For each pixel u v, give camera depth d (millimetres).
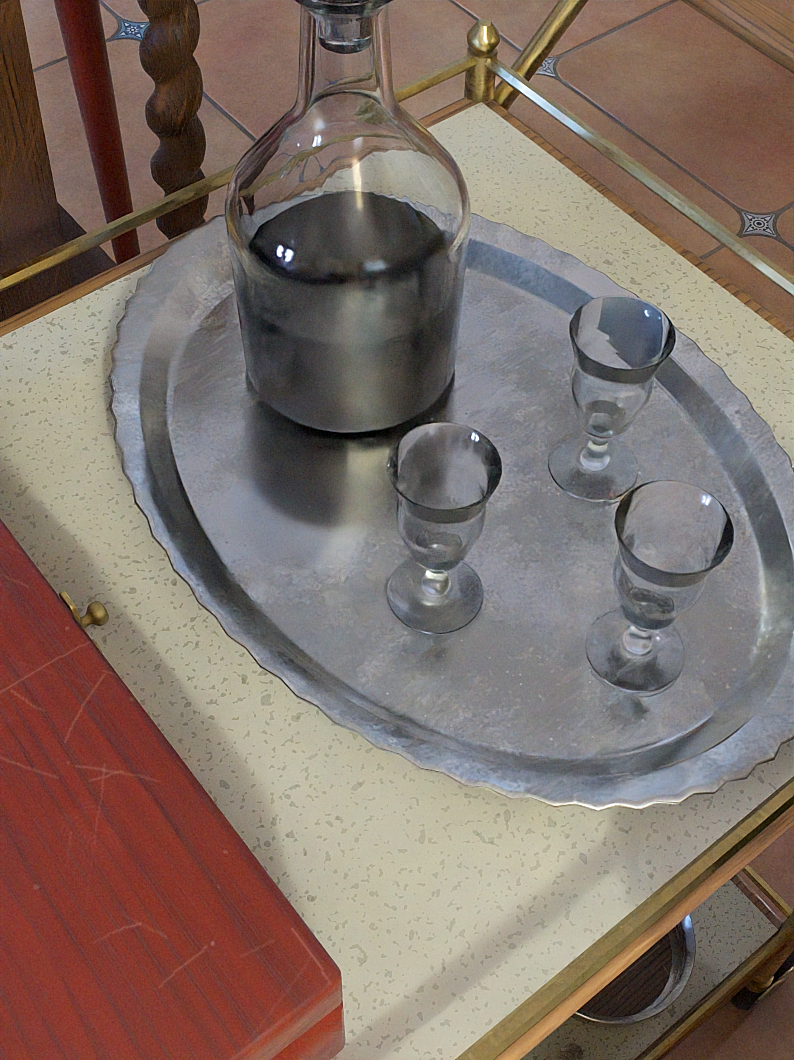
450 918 497
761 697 542
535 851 513
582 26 2067
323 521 604
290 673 538
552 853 513
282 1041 408
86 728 452
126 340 645
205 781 528
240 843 429
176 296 672
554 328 678
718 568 592
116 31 2040
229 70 1985
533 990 482
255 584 583
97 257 1083
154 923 413
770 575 586
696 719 547
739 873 1261
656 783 513
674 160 1881
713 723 542
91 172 1842
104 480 616
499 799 526
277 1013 397
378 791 527
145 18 2059
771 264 668
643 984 994
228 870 423
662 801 507
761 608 579
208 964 406
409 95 750
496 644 567
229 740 539
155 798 437
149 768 444
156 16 710
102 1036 393
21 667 465
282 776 530
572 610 578
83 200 1808
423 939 492
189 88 755
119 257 1467
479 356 666
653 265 708
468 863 510
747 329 681
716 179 1857
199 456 625
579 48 2036
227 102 1939
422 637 568
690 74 1999
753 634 572
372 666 560
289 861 509
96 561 589
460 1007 478
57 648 470
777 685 543
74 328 673
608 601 581
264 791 526
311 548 595
